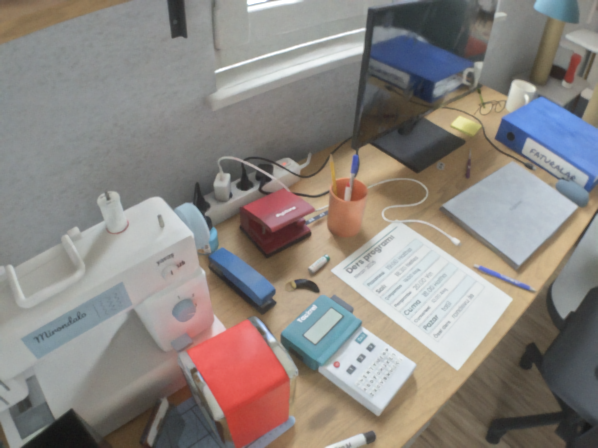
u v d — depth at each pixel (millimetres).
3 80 537
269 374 497
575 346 998
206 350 515
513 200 959
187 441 577
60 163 687
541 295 1693
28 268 454
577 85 1796
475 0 925
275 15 887
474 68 1117
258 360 505
